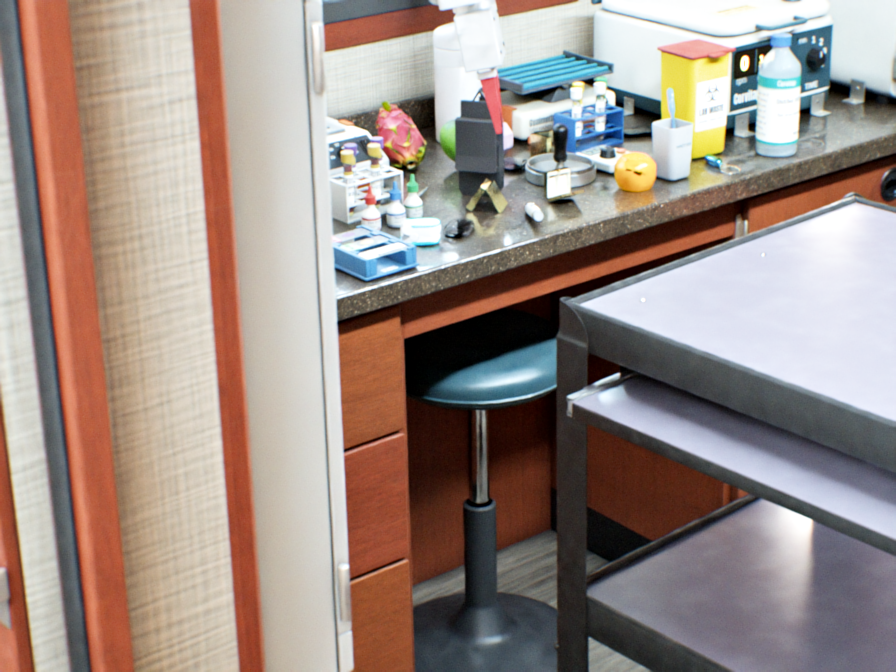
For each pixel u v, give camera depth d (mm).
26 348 1066
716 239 3215
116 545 1081
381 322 2767
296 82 1191
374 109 3359
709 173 3155
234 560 1205
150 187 1087
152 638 1183
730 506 2518
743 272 2276
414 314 2831
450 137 3181
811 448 2025
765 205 3239
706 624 2255
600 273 3059
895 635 2222
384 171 3003
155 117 1076
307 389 1269
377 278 2720
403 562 2939
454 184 3128
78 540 1080
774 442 2041
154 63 1065
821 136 3344
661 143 3102
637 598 2315
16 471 1085
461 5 2713
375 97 3376
